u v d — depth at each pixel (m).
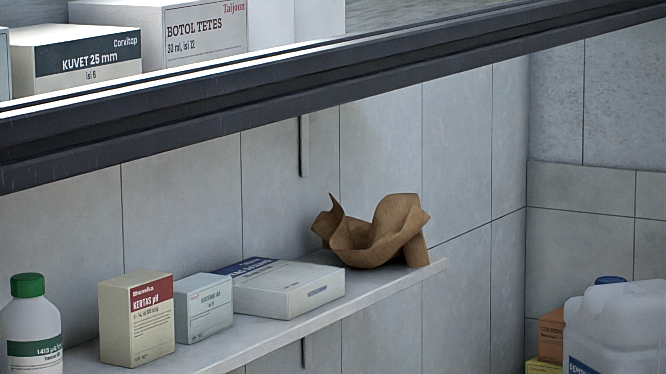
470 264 2.822
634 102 2.869
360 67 0.909
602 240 2.932
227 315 1.995
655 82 2.845
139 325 1.849
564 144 2.948
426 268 2.282
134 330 1.843
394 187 2.568
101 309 1.856
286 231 2.312
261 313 2.044
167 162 2.061
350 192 2.454
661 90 2.842
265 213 2.262
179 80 0.756
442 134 2.690
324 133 2.375
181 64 1.803
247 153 2.212
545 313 3.011
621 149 2.896
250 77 0.804
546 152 2.967
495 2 2.813
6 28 1.562
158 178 2.049
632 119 2.876
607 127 2.902
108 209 1.970
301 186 2.335
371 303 2.158
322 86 0.868
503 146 2.892
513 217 2.954
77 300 1.936
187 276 2.120
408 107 2.583
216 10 1.853
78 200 1.921
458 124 2.736
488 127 2.833
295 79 0.853
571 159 2.946
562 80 2.929
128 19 1.785
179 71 0.788
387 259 2.235
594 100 2.905
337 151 2.411
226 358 1.884
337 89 0.876
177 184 2.083
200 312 1.946
